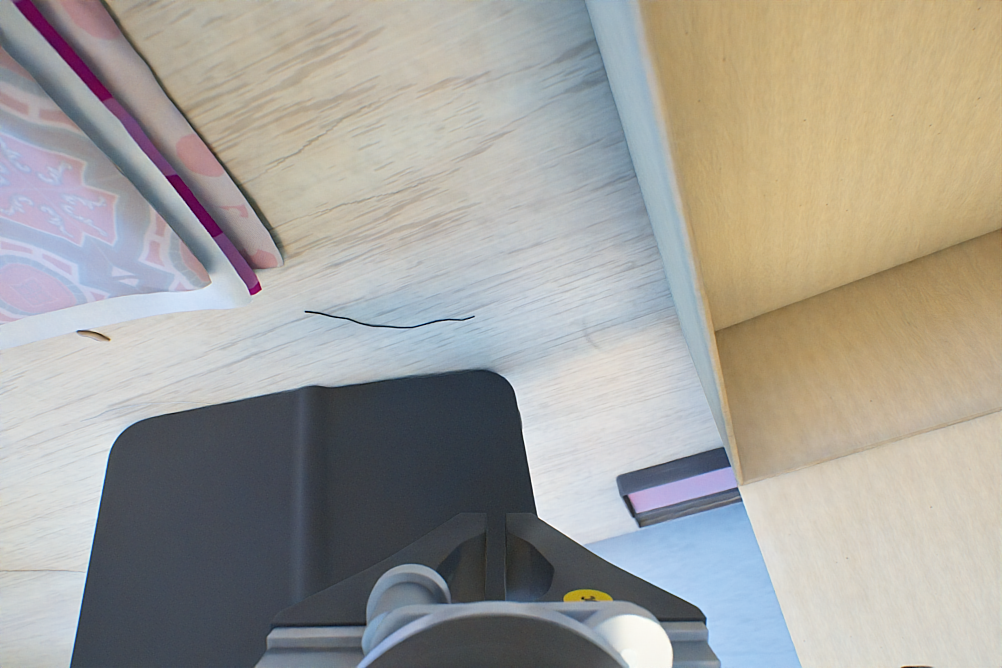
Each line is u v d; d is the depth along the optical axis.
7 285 0.141
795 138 0.168
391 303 0.203
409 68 0.132
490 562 0.211
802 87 0.153
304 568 0.202
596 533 0.559
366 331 0.214
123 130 0.118
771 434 0.230
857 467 0.218
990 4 0.142
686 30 0.133
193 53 0.121
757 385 0.240
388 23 0.123
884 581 0.215
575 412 0.310
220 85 0.127
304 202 0.159
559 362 0.260
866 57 0.148
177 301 0.158
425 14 0.123
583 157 0.163
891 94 0.160
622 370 0.278
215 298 0.156
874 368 0.225
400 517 0.216
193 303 0.159
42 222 0.127
